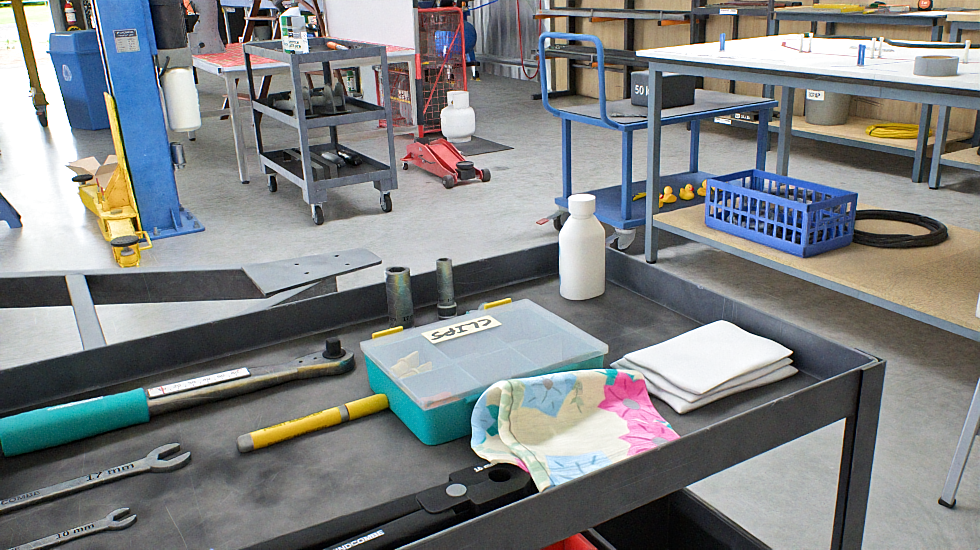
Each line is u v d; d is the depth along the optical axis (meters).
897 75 2.368
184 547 0.618
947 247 2.977
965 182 4.617
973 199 4.301
